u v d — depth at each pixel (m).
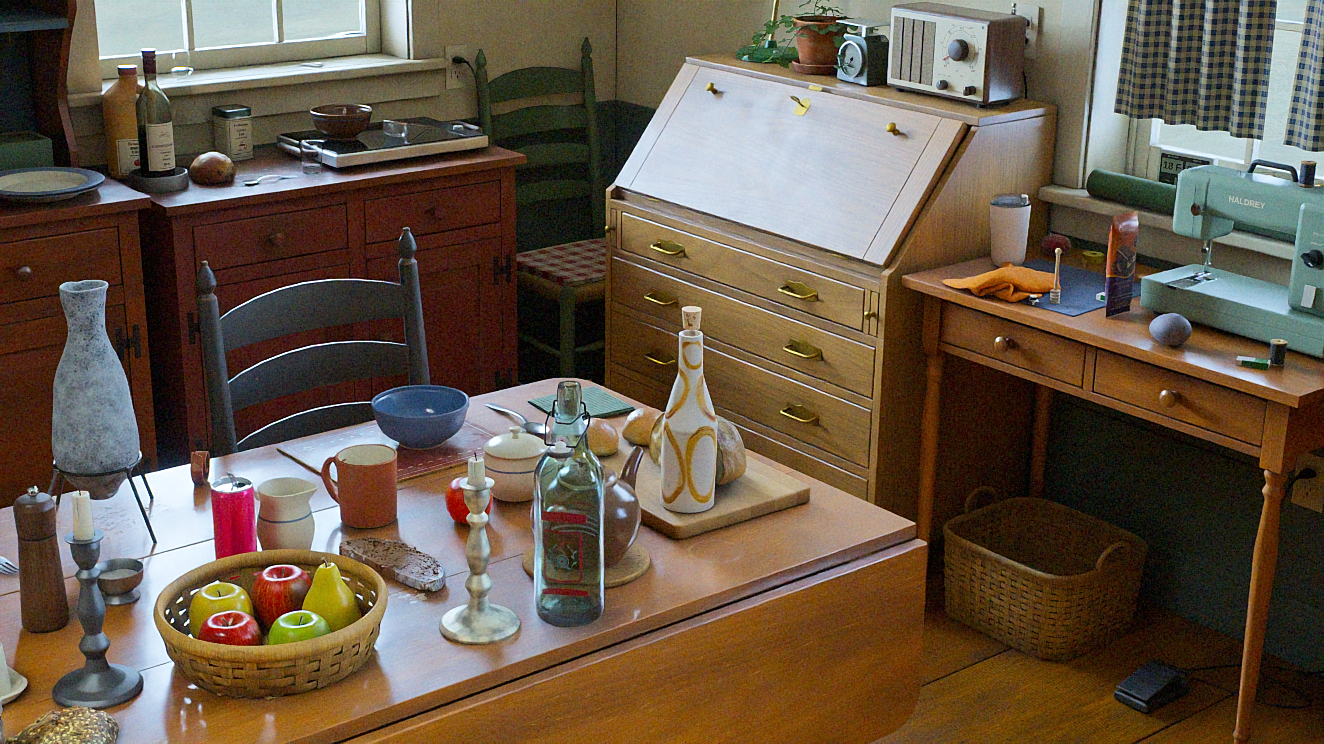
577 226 5.248
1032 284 3.588
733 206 4.120
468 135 4.513
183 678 2.099
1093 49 3.867
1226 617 3.882
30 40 4.091
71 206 3.772
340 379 3.010
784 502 2.589
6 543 2.448
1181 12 3.726
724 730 2.369
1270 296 3.376
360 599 2.234
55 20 3.879
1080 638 3.765
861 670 2.517
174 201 3.997
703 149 4.275
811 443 4.026
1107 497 4.082
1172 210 3.726
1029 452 4.238
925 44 3.956
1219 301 3.366
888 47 4.128
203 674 2.049
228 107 4.397
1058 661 3.767
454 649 2.175
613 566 2.382
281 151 4.508
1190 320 3.426
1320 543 3.676
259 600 2.184
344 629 2.059
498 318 4.616
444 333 4.524
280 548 2.388
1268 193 3.294
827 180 3.968
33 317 3.799
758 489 2.605
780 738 2.443
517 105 5.006
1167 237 3.801
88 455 2.422
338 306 2.984
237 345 2.869
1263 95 3.638
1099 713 3.566
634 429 2.748
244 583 2.256
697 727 2.336
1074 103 3.920
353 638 2.069
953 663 3.752
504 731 2.131
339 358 2.998
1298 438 3.164
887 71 4.068
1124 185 3.807
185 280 4.043
